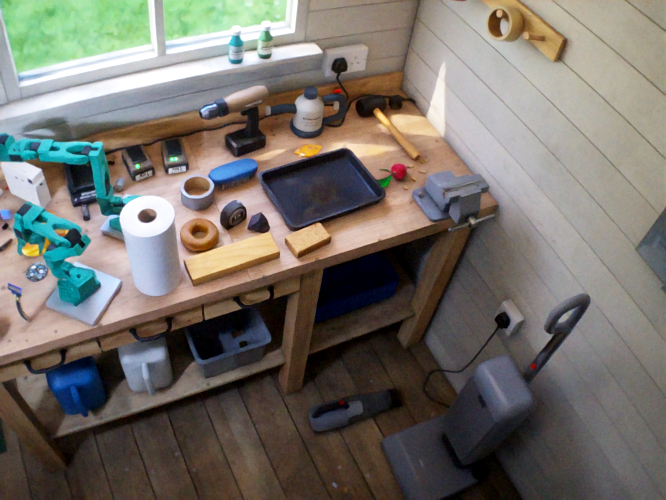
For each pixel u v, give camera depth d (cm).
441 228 175.7
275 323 219.6
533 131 157.8
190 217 162.5
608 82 129.1
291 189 173.3
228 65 168.3
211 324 215.6
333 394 230.4
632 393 146.3
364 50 189.3
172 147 172.0
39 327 134.5
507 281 187.1
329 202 171.8
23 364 139.4
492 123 173.0
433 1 180.8
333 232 165.1
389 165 185.4
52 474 193.8
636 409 146.1
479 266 199.4
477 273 201.6
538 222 166.2
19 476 191.0
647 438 143.9
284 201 170.0
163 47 160.1
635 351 142.4
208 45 167.1
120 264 149.5
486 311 202.4
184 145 180.7
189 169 174.3
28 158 136.0
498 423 166.5
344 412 215.3
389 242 168.1
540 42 142.8
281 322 220.2
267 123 191.6
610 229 141.3
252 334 212.3
